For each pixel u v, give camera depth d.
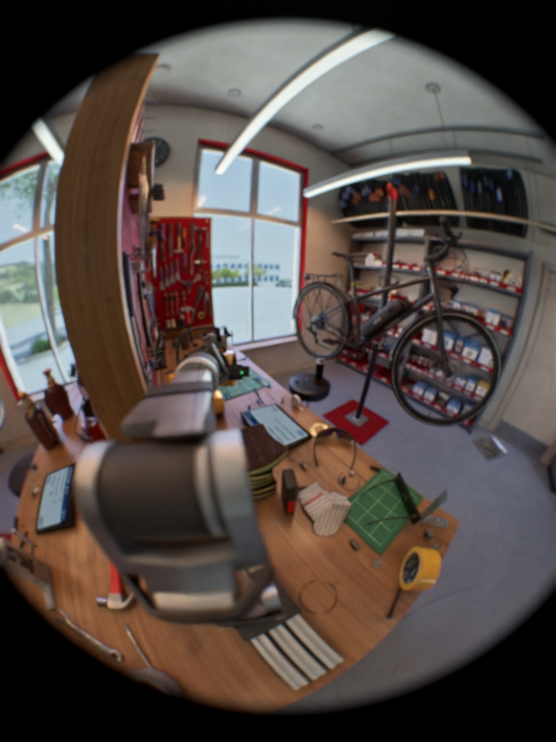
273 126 1.267
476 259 1.435
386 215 1.652
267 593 0.139
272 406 0.837
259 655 0.101
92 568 0.160
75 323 0.237
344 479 0.501
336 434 0.677
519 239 0.893
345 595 0.224
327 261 2.628
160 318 1.579
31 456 0.494
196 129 0.941
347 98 0.678
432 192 1.092
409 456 1.527
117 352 0.313
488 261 1.319
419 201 1.252
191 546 0.068
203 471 0.074
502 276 1.234
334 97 0.696
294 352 2.957
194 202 1.460
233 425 0.733
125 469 0.065
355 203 1.808
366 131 1.138
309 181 1.900
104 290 0.255
